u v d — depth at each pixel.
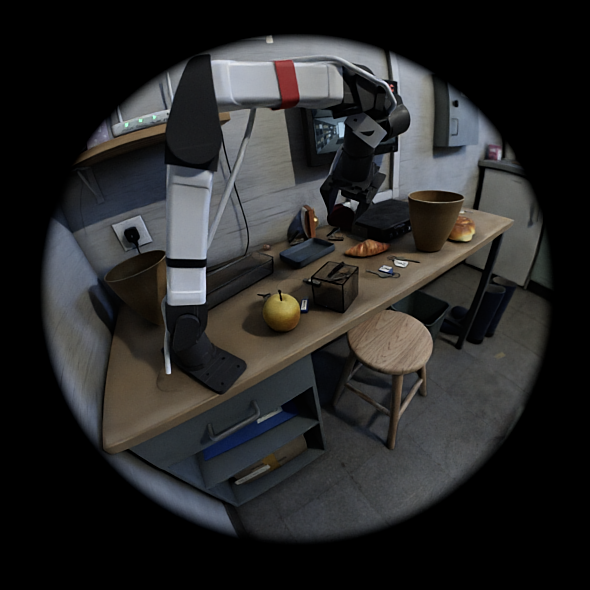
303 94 0.272
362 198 0.428
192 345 0.362
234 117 0.617
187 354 0.378
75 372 0.346
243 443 0.655
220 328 0.503
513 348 1.095
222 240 0.769
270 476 0.790
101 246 0.588
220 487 0.662
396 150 0.880
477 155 1.332
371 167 0.432
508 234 1.407
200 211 0.290
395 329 0.802
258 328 0.485
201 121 0.226
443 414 0.915
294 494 0.764
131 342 0.504
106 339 0.523
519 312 1.291
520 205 1.252
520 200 1.238
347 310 0.490
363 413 0.991
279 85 0.254
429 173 1.156
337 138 0.730
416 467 0.769
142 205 0.602
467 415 0.884
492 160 1.340
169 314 0.328
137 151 0.536
